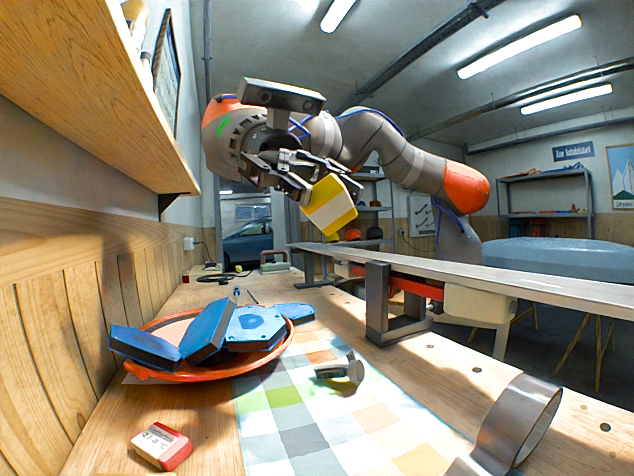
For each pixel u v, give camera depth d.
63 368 0.208
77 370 0.240
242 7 1.113
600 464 0.067
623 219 1.523
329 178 0.254
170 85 0.891
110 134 0.285
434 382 0.327
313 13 1.227
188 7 0.990
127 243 0.531
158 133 0.326
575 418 0.147
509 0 0.765
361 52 1.674
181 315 0.555
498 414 0.154
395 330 0.474
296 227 3.173
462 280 0.304
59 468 0.119
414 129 3.440
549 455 0.123
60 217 0.252
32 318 0.172
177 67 0.981
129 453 0.186
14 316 0.141
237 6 1.096
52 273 0.226
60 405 0.175
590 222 1.834
